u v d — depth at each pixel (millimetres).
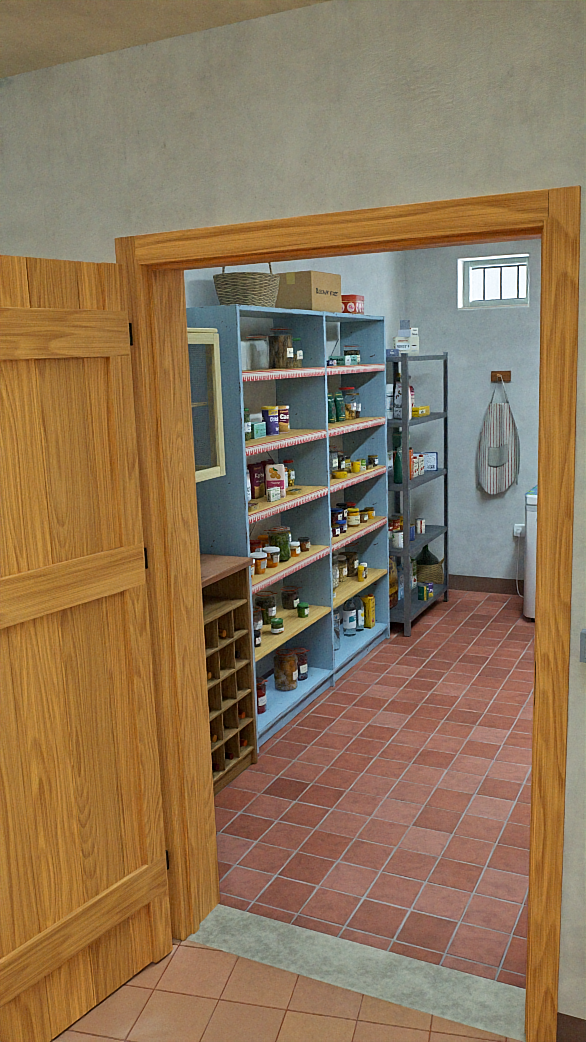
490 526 6432
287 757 3945
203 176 2196
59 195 2401
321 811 3464
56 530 2179
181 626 2599
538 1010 2203
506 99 1847
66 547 2209
